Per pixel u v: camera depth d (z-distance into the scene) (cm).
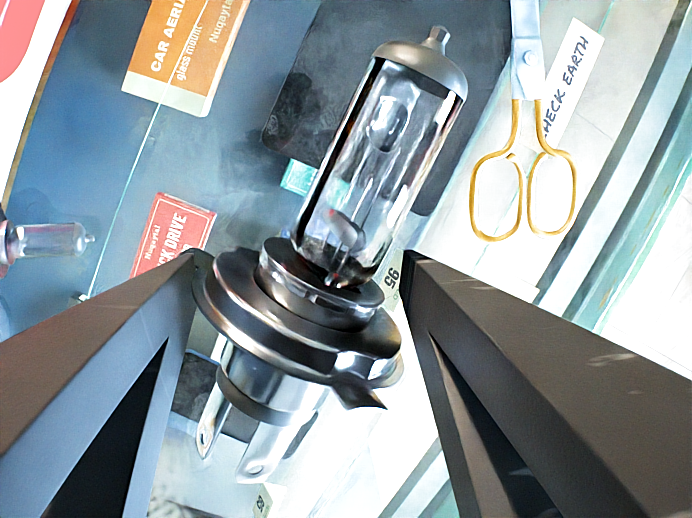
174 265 8.5
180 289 8.5
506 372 5.4
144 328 7.0
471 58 39.7
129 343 6.4
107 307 6.7
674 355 145.6
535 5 22.5
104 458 6.6
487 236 26.7
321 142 41.3
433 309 7.9
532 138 25.5
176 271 8.3
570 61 24.2
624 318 139.1
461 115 41.2
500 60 39.9
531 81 23.8
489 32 39.1
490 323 6.2
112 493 6.3
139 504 6.7
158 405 7.6
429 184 43.0
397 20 38.4
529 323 6.1
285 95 39.9
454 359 7.1
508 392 5.4
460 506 7.0
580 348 5.4
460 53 39.5
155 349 7.4
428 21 38.6
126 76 52.2
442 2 38.1
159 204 41.7
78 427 5.0
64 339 5.7
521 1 22.4
